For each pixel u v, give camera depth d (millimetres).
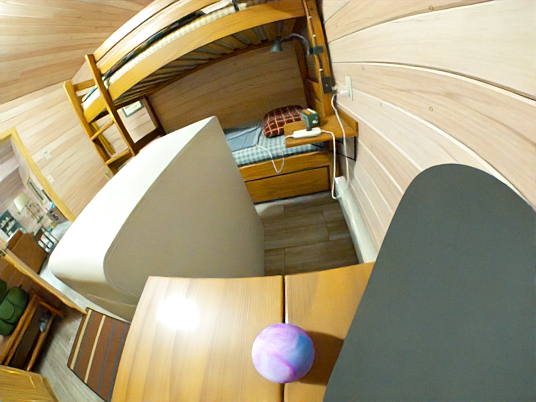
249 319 115
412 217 81
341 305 107
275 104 1956
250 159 1310
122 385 71
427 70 229
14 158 2038
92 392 412
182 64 1268
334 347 87
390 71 360
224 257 593
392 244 86
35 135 983
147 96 1773
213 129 730
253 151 1287
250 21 686
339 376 58
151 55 762
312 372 78
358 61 522
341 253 1021
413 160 392
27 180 2709
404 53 272
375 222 753
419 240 67
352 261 959
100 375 535
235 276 638
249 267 814
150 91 1718
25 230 2665
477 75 121
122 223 241
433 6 122
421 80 260
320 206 1369
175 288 149
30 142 922
